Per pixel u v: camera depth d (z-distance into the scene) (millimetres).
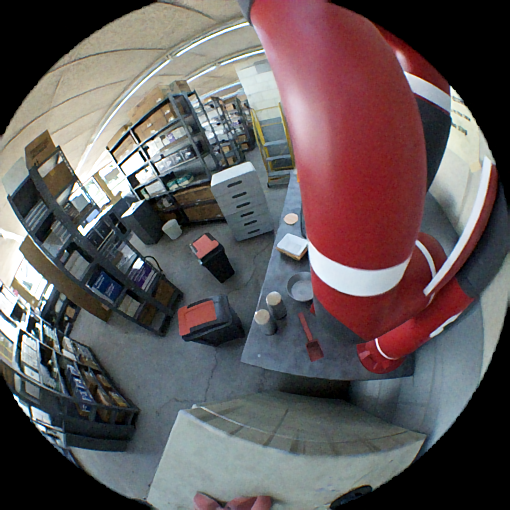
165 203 2774
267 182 2969
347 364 363
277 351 473
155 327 1649
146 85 1226
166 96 1186
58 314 2136
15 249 1242
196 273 2144
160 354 1504
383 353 273
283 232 811
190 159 1922
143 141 1761
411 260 144
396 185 52
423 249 141
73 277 824
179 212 3059
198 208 2634
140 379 1326
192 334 1080
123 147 1906
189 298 1907
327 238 103
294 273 643
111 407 774
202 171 2353
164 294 1779
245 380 1135
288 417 365
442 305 111
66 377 753
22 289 2108
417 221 62
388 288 99
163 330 1709
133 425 877
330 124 53
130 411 937
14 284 1691
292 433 232
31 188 473
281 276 655
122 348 1679
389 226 67
